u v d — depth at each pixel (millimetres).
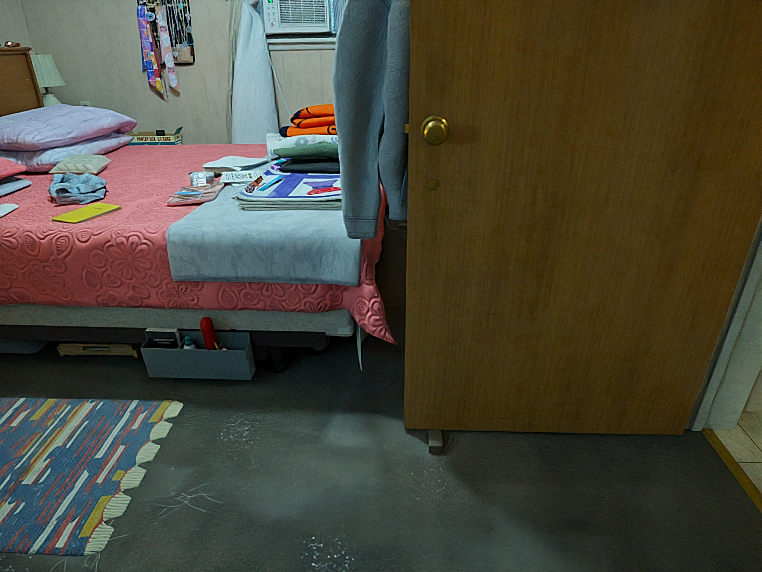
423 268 1275
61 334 1748
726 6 970
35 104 2856
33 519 1243
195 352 1671
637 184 1145
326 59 3041
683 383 1394
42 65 2925
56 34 3052
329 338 1984
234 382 1767
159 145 2894
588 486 1331
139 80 3156
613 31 1004
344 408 1635
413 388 1454
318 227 1512
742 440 1470
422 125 1109
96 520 1243
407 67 1083
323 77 3090
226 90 3157
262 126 3064
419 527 1226
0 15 2821
